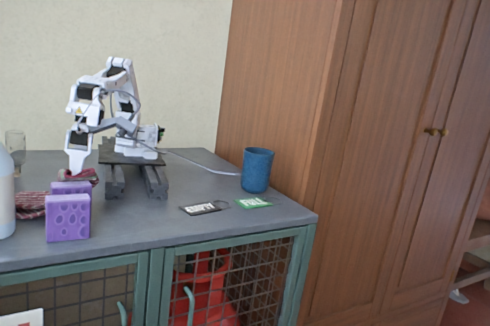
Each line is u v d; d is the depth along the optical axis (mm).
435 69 1140
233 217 841
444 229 1476
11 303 1219
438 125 1233
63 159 1053
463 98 1264
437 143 1279
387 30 989
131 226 739
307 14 977
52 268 626
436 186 1348
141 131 1003
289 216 888
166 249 729
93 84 735
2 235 635
